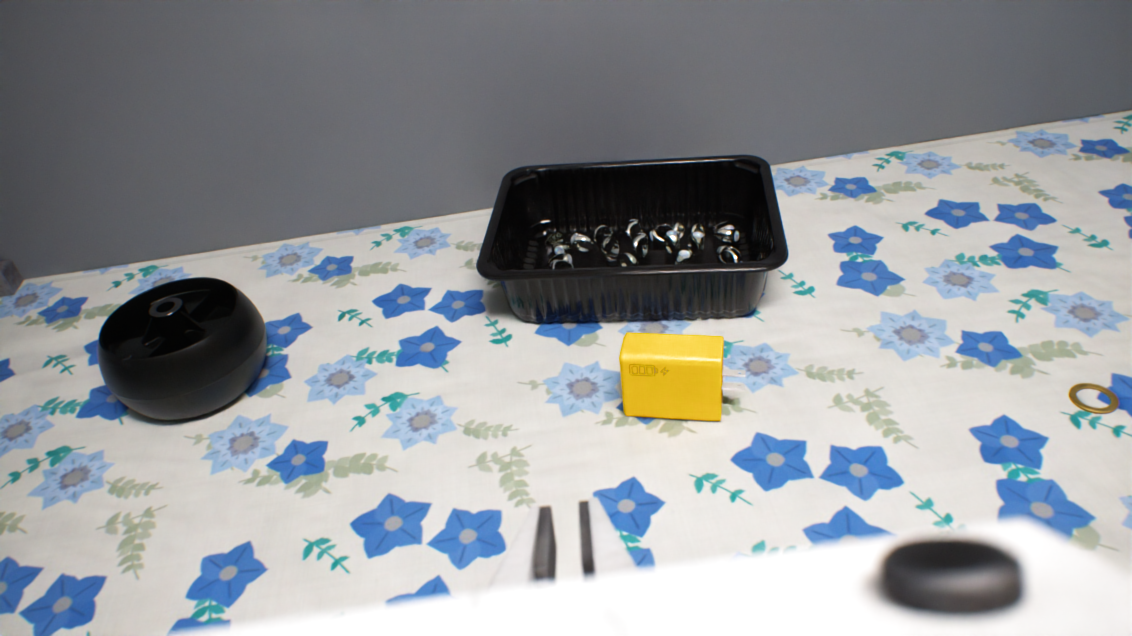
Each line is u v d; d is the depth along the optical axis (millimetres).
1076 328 649
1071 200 789
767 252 690
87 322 795
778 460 574
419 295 774
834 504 540
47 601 543
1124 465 541
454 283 784
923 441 574
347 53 772
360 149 830
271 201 851
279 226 869
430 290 779
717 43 811
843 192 842
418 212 880
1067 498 526
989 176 838
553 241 811
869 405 606
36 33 728
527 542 126
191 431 658
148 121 787
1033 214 777
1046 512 519
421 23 765
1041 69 873
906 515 528
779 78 841
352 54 773
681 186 799
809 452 577
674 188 801
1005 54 857
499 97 816
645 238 780
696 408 600
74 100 766
